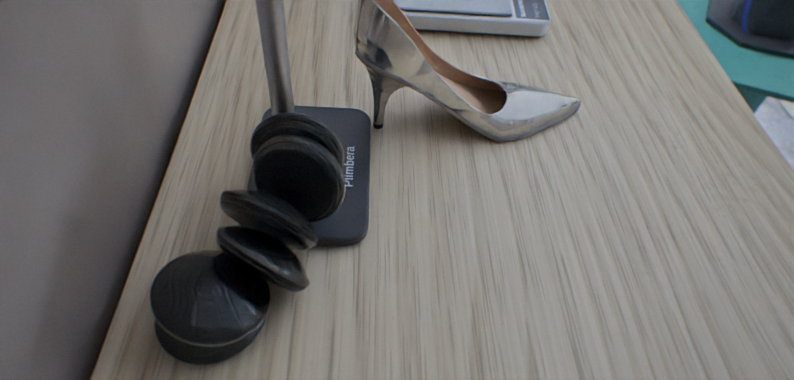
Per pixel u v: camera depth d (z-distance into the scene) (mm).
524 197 508
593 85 627
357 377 386
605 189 521
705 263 470
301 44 647
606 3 751
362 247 459
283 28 387
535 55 660
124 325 401
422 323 416
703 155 560
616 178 531
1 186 309
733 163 555
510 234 478
